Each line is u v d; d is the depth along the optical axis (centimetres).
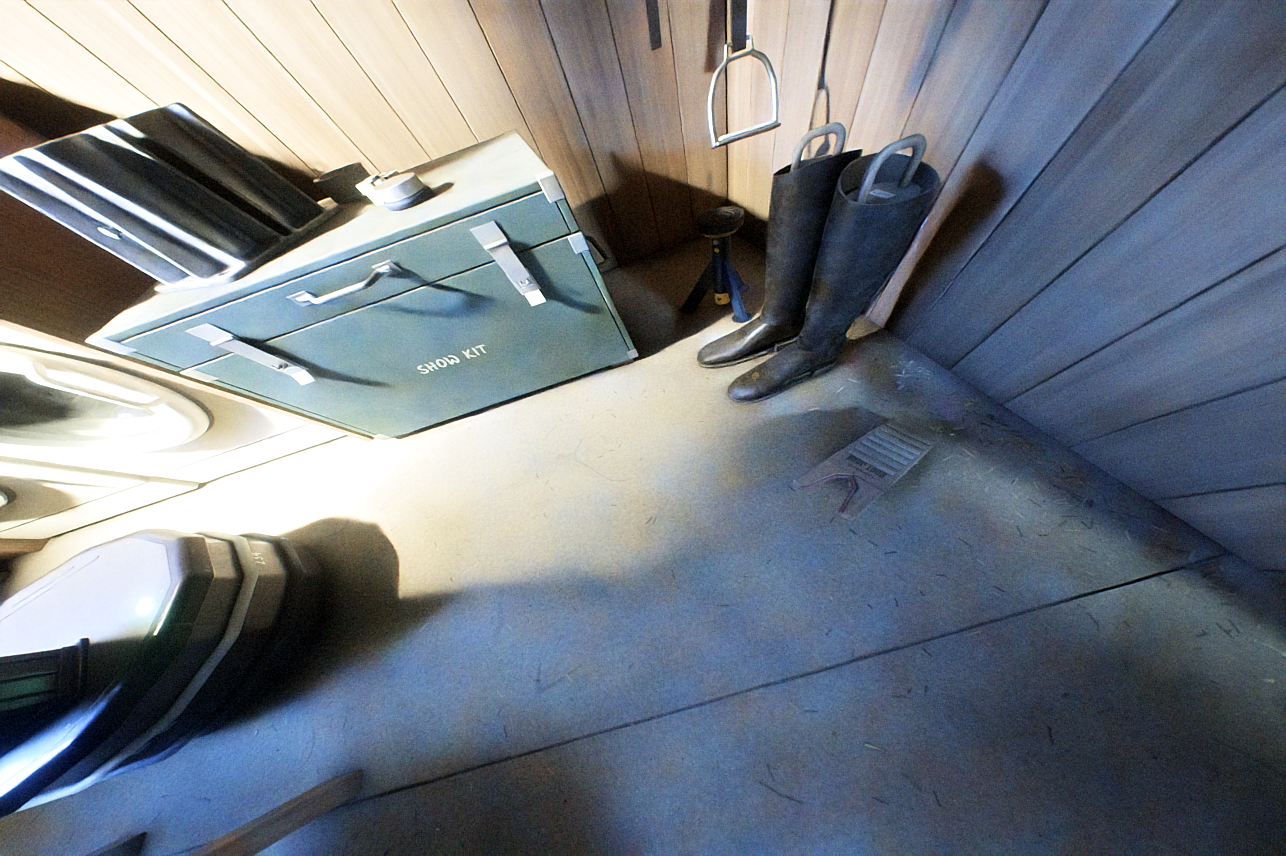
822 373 79.1
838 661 49.1
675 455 75.2
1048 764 39.7
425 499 83.8
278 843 51.2
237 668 57.1
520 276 60.8
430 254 53.8
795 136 76.7
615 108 86.3
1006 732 41.8
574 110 84.5
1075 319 48.7
